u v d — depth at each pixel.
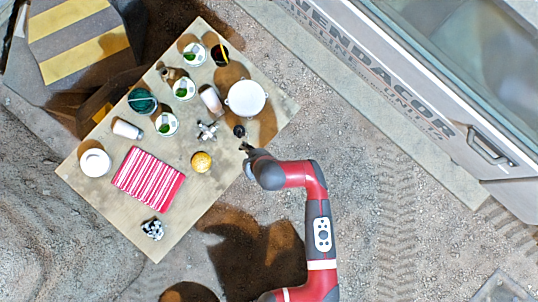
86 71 3.632
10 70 3.743
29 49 3.745
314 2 2.837
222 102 3.108
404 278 3.851
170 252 3.883
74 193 3.793
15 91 3.747
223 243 3.879
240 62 3.114
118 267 3.774
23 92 3.736
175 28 3.938
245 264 3.871
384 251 3.860
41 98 3.733
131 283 3.879
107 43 3.635
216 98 3.068
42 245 3.515
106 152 3.109
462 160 3.191
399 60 2.630
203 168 3.065
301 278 3.862
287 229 3.875
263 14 3.526
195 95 3.112
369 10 2.533
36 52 3.642
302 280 3.861
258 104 2.895
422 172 3.874
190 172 3.097
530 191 2.792
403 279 3.851
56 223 3.634
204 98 3.063
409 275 3.851
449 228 3.857
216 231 3.883
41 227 3.569
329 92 3.904
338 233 3.869
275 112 3.101
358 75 3.374
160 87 3.117
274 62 3.918
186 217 3.089
